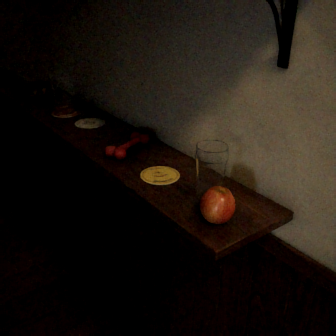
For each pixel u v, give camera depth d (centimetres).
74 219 193.6
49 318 181.7
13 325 177.8
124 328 174.3
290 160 78.2
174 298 132.0
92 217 173.3
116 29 117.3
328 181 72.4
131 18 109.6
